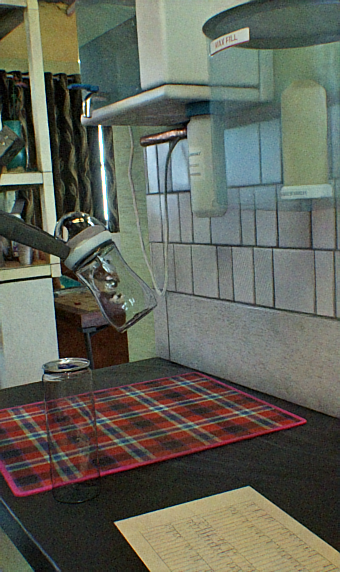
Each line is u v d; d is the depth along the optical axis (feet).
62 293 11.099
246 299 3.647
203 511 2.296
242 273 3.648
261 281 3.513
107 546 2.107
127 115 3.435
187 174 3.996
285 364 3.427
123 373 4.237
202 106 3.095
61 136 24.746
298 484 2.467
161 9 2.884
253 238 3.525
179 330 4.317
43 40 24.255
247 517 2.233
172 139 4.091
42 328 8.320
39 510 2.388
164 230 4.319
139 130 4.481
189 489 2.483
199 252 3.991
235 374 3.830
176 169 4.096
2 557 3.797
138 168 4.562
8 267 8.138
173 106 3.211
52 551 2.097
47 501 2.457
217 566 1.948
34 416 3.444
